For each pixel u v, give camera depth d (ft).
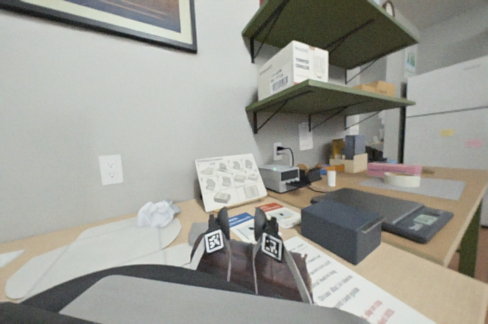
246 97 2.544
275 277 0.507
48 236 1.443
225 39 2.309
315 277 0.823
